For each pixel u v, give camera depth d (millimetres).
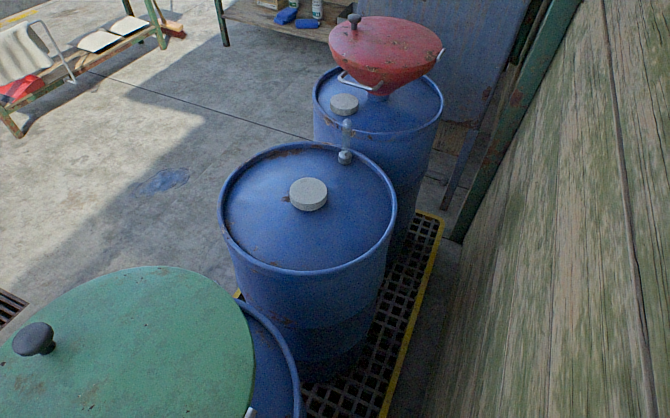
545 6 1680
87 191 1849
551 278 497
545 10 1625
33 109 2272
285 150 856
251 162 816
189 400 356
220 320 413
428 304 1517
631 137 409
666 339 254
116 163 1989
